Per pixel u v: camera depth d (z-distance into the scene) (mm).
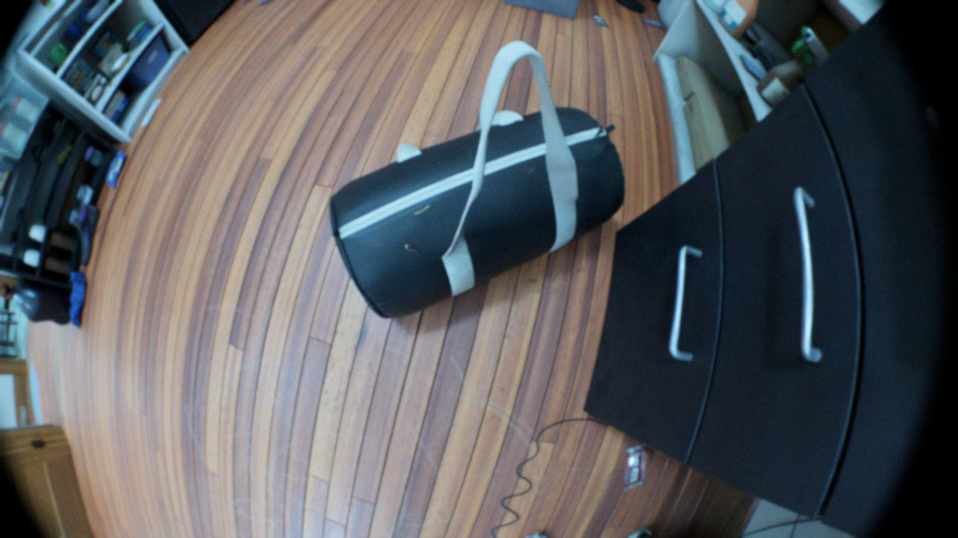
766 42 346
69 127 425
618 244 591
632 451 554
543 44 808
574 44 815
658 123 749
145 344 595
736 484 134
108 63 455
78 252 619
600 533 509
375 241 414
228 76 811
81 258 597
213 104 779
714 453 184
